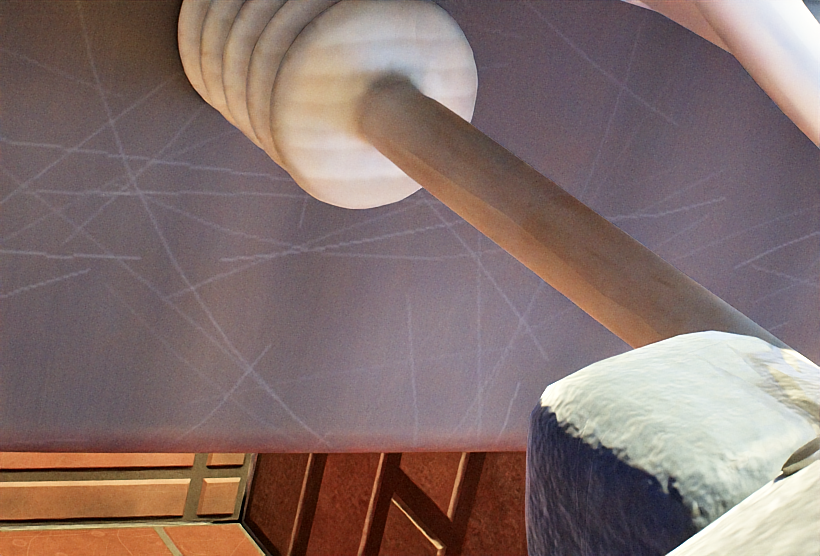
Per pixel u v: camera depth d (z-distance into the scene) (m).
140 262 0.217
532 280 0.244
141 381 0.222
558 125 0.238
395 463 1.045
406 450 0.246
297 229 0.225
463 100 0.199
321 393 0.235
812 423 0.102
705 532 0.057
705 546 0.055
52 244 0.211
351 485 1.075
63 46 0.204
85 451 0.224
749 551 0.053
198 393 0.226
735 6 0.133
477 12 0.227
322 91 0.190
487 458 0.973
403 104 0.188
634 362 0.107
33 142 0.206
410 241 0.234
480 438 0.250
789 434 0.101
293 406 0.233
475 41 0.229
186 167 0.216
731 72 0.249
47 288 0.212
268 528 1.147
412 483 1.031
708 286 0.259
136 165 0.213
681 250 0.254
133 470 1.130
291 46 0.190
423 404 0.243
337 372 0.235
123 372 0.221
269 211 0.223
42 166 0.207
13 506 1.096
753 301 0.264
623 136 0.244
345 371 0.235
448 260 0.237
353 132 0.193
